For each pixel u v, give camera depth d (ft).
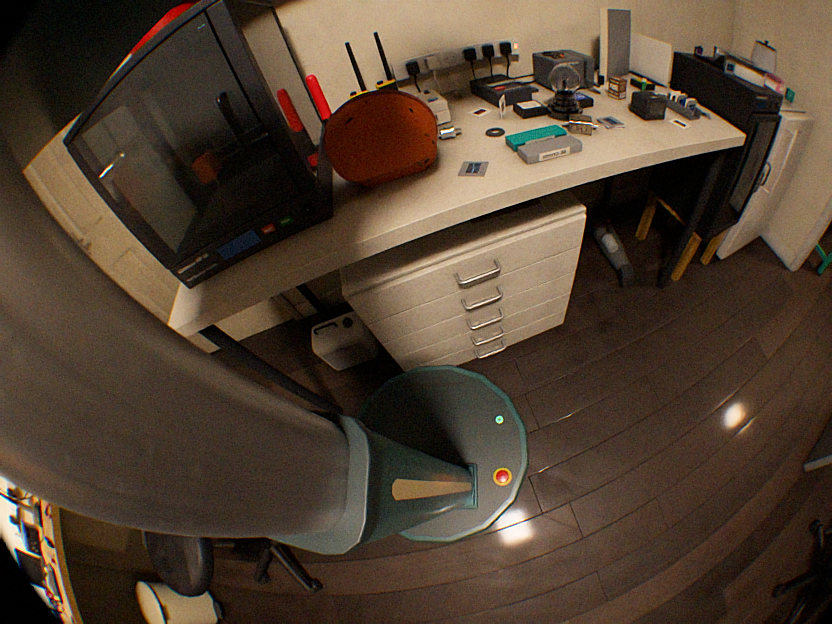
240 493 0.287
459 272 2.314
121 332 0.184
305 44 2.011
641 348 3.356
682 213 3.114
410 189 1.800
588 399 3.191
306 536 0.491
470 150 1.945
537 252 2.398
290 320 4.829
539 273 2.633
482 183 1.694
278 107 1.245
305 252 1.673
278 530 0.349
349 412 3.706
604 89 2.346
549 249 2.413
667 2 1.990
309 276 1.678
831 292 2.514
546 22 2.318
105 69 0.308
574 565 2.138
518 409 3.326
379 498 0.599
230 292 1.643
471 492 2.116
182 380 0.253
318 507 0.441
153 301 3.493
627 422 2.907
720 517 1.835
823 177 1.808
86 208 1.959
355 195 1.901
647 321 3.533
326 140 1.434
